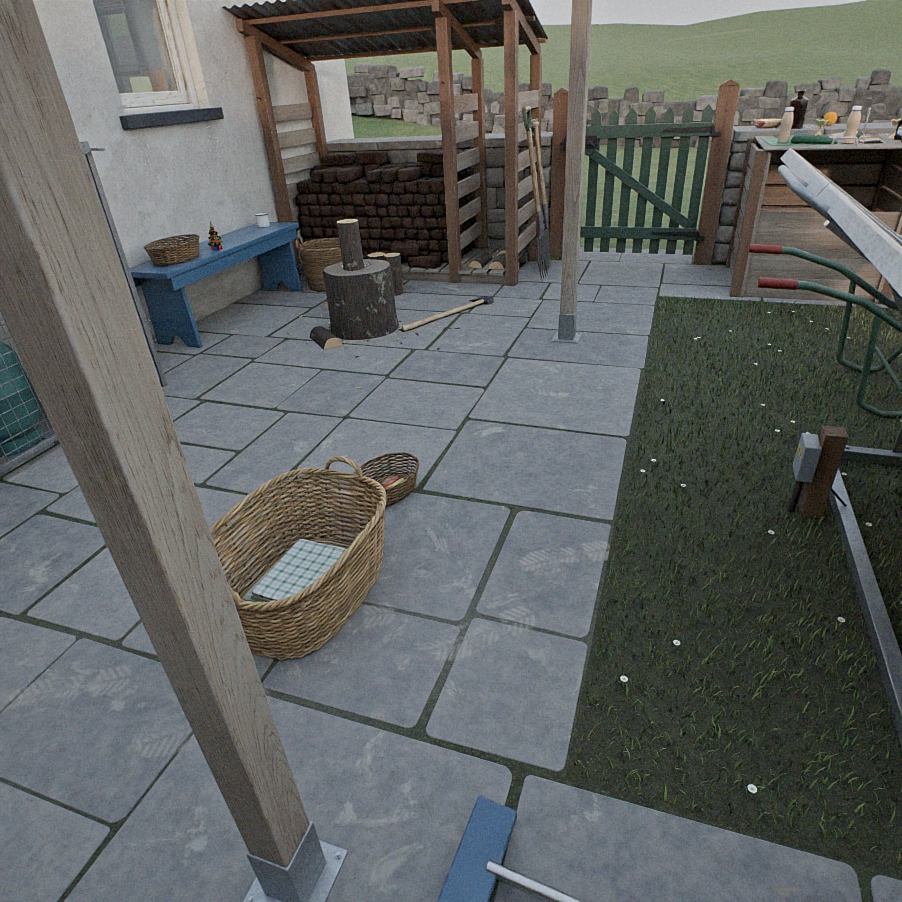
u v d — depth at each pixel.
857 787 1.179
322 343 3.331
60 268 0.484
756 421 2.412
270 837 0.929
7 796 1.251
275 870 0.989
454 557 1.814
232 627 0.759
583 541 1.845
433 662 1.489
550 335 3.322
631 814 1.158
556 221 4.544
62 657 1.562
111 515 0.616
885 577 1.646
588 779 1.223
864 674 1.395
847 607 1.569
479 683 1.430
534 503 2.022
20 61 0.434
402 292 4.123
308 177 4.806
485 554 1.818
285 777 0.934
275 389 2.908
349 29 3.963
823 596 1.606
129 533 0.622
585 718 1.339
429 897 1.057
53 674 1.516
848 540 1.730
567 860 1.096
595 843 1.118
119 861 1.132
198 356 3.333
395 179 4.267
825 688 1.370
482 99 4.226
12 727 1.391
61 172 0.474
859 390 2.362
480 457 2.287
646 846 1.108
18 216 0.451
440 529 1.931
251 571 1.808
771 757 1.240
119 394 0.554
